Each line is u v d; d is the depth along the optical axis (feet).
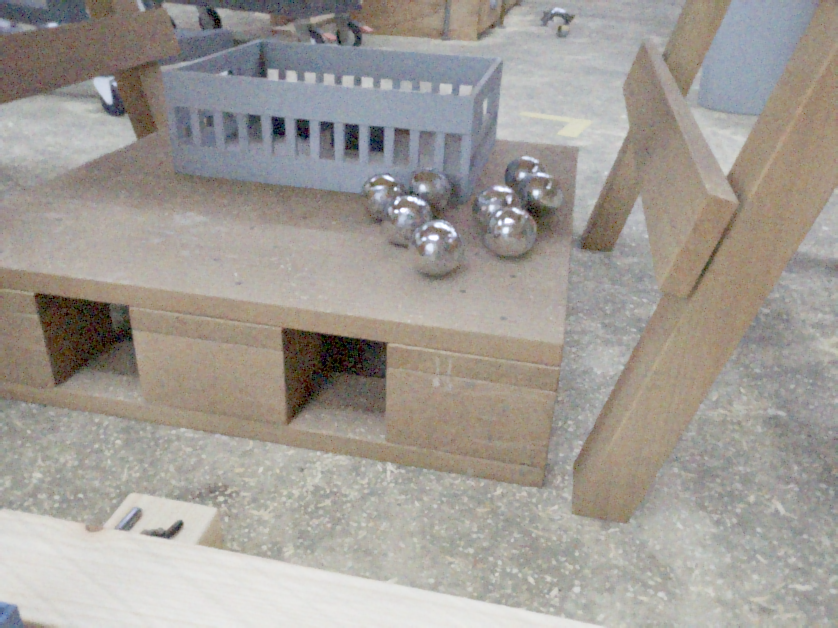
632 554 1.855
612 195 3.469
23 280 2.111
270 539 1.852
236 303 1.992
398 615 1.310
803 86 1.426
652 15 13.870
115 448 2.143
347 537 1.867
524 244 2.224
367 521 1.919
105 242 2.287
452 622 1.302
